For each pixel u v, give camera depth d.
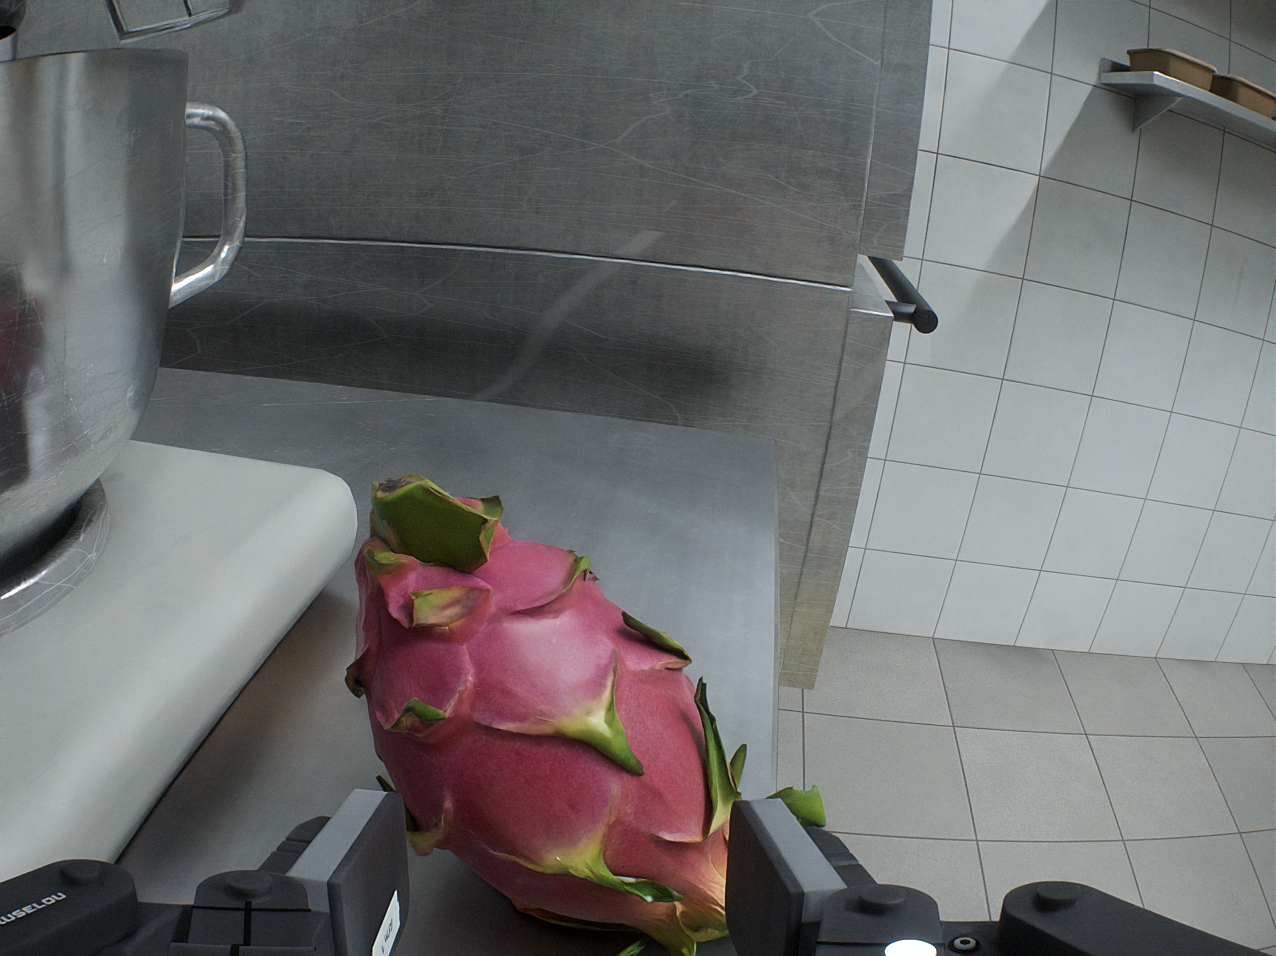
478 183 0.543
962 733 1.474
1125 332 1.418
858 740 1.454
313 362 0.617
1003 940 0.070
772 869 0.091
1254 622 1.622
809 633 0.677
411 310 0.589
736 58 0.485
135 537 0.243
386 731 0.169
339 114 0.533
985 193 1.364
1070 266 1.389
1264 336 1.353
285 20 0.505
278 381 0.514
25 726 0.159
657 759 0.166
